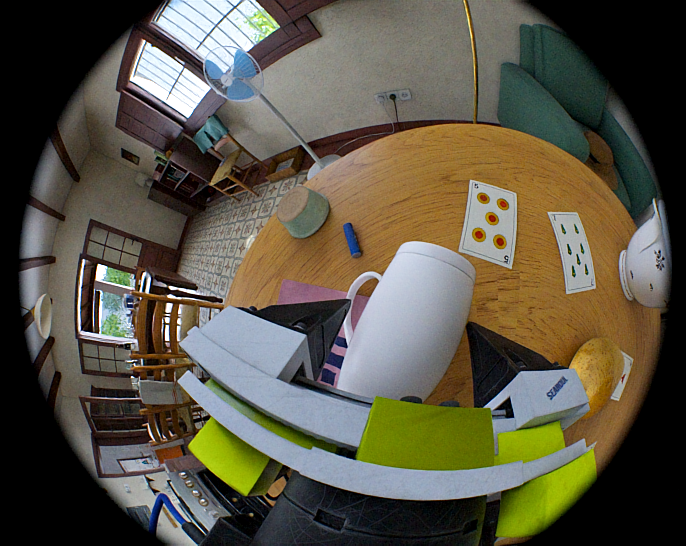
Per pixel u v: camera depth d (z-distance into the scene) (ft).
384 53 1.703
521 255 0.422
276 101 3.100
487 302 0.453
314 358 0.241
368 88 2.637
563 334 0.289
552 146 0.354
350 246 0.655
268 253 0.889
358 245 0.661
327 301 0.369
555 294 0.335
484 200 0.505
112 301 15.631
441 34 0.940
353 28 1.216
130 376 4.568
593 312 0.222
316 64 2.102
